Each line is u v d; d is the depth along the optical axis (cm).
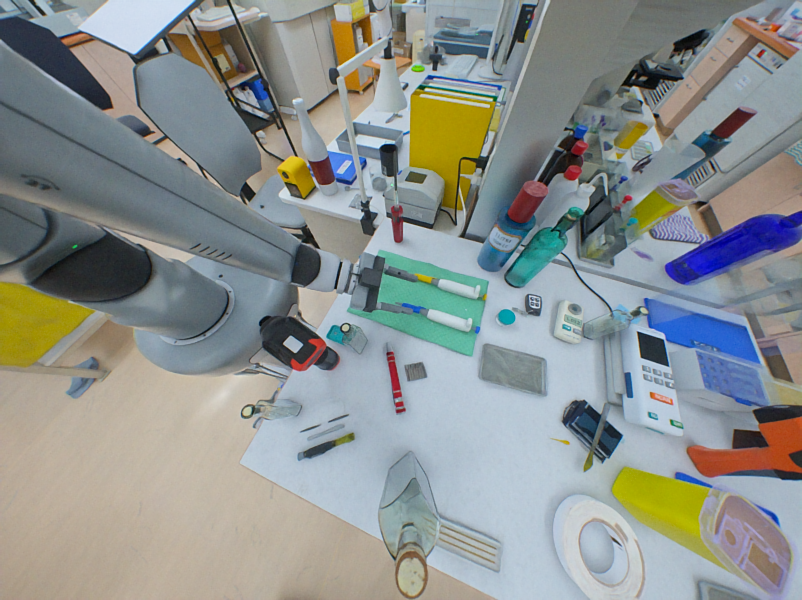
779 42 151.2
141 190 13.8
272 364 72.0
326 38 250.2
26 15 151.7
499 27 115.0
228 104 99.7
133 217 14.4
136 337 42.9
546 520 34.1
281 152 225.0
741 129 157.9
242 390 114.5
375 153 90.7
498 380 44.1
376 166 90.5
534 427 40.4
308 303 139.8
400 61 174.8
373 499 35.3
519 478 36.7
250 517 90.3
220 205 18.8
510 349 46.3
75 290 26.3
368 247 61.4
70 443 101.6
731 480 36.3
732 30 193.3
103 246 27.2
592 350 47.5
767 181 142.1
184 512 90.6
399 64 171.3
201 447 102.0
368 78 301.5
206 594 79.2
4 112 8.9
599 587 28.9
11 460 97.7
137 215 14.4
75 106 11.0
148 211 14.6
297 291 56.1
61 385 114.3
